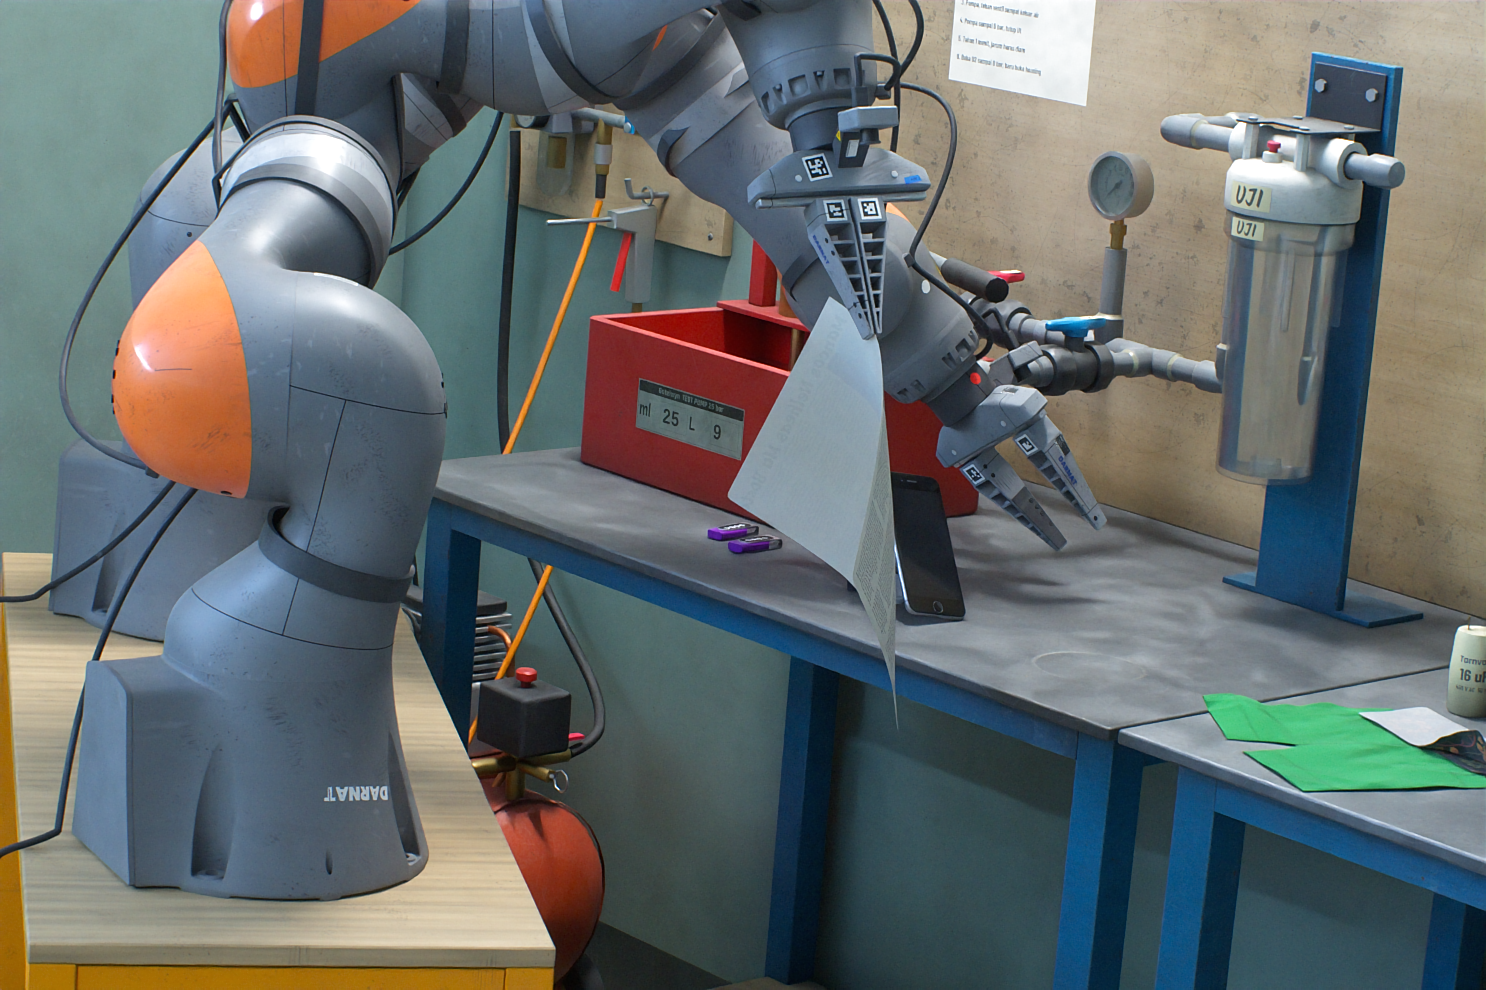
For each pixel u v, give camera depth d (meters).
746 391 3.618
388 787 2.814
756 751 4.273
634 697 4.430
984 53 3.898
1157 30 3.715
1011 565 3.535
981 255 3.928
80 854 2.819
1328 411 3.419
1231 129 3.390
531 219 4.499
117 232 4.414
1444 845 2.639
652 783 4.419
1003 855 3.987
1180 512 3.749
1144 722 3.043
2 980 3.752
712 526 3.595
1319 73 3.388
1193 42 3.681
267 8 3.026
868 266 3.038
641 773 4.433
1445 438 3.490
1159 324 3.748
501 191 4.538
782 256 3.321
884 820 4.122
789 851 4.153
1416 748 2.868
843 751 4.163
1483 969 3.512
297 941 2.674
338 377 2.713
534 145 4.456
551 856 4.219
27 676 3.271
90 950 2.634
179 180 3.364
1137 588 3.485
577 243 4.437
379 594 2.772
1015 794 3.965
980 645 3.238
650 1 3.017
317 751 2.766
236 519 3.421
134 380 2.722
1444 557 3.502
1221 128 3.397
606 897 4.503
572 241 4.444
